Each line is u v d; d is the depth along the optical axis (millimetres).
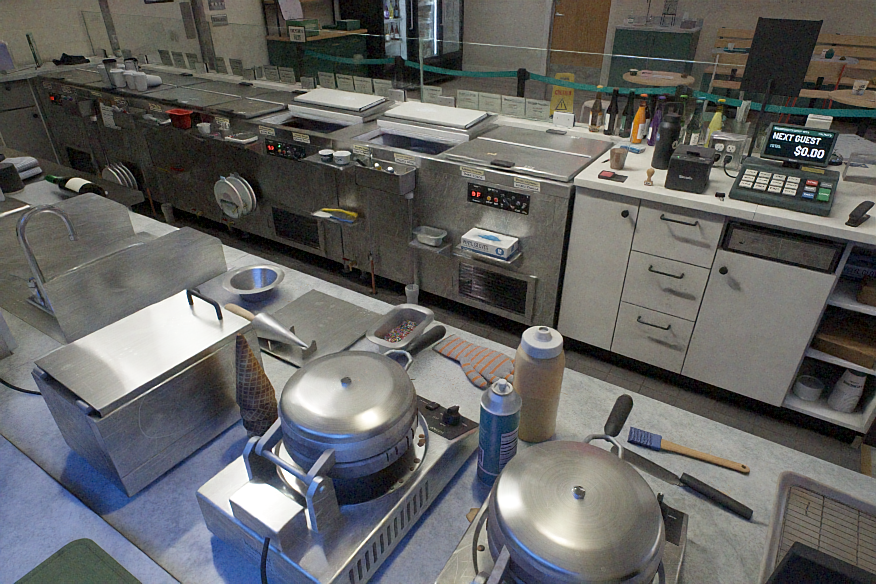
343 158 2832
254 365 932
